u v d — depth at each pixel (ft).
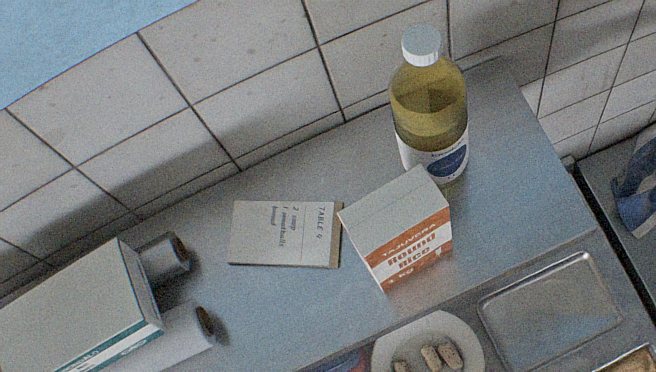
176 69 2.041
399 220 2.233
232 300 2.656
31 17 1.489
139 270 2.432
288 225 2.731
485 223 2.796
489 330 4.488
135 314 2.228
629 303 4.639
